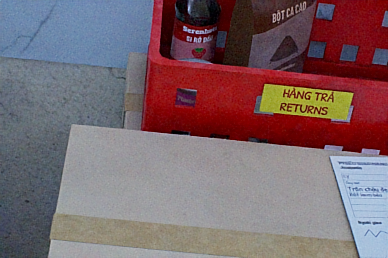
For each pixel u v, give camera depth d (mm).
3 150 1986
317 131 1521
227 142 1482
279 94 1477
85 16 1787
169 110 1499
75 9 1778
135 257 1280
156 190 1382
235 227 1344
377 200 1414
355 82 1468
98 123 1942
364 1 1708
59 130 1954
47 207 2080
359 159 1483
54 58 1844
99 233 1304
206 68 1451
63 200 1345
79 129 1465
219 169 1432
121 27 1801
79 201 1347
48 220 2103
